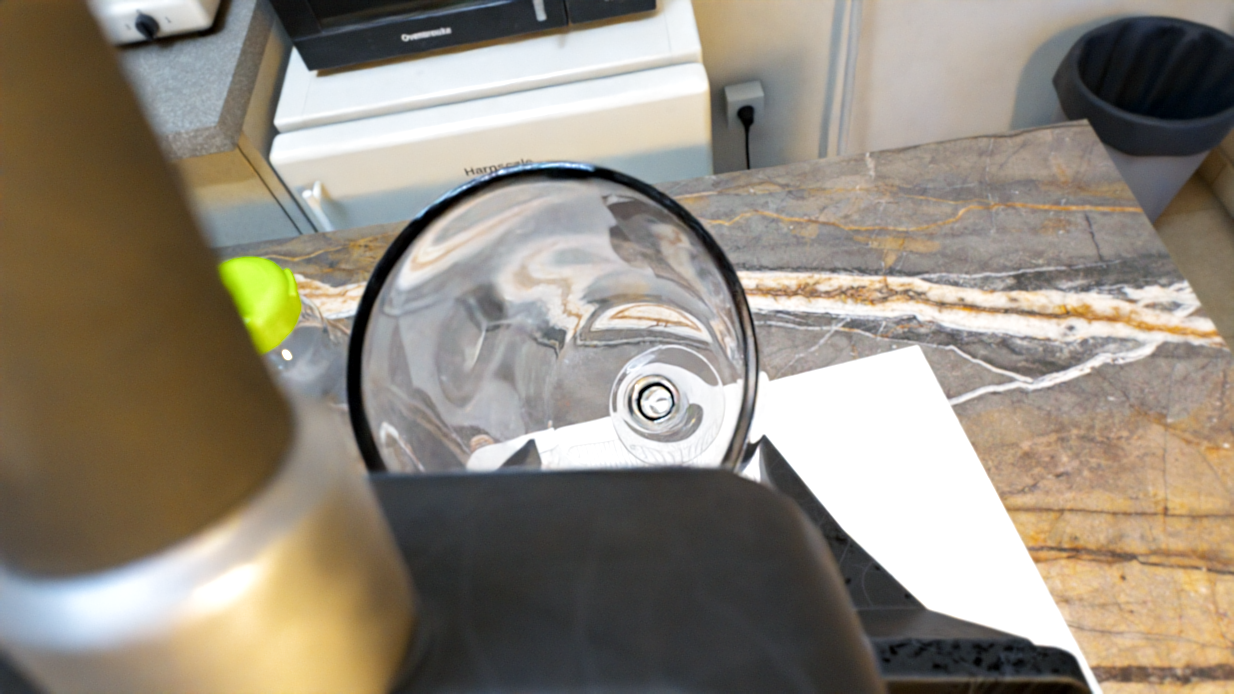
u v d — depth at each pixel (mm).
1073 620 525
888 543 571
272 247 844
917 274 701
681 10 968
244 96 963
